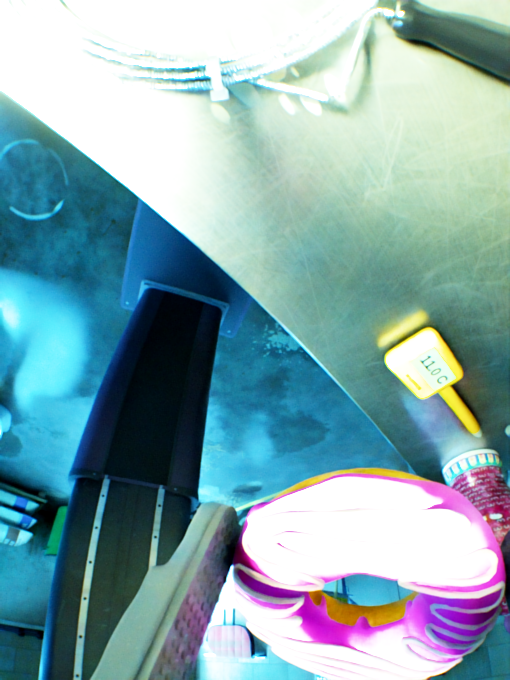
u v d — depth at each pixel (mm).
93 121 124
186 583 89
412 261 235
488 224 196
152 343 728
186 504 603
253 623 122
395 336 309
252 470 2305
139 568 508
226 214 199
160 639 74
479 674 1901
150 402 654
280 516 94
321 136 150
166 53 93
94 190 710
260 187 182
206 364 776
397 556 86
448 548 84
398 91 120
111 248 897
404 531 84
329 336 310
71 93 105
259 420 1821
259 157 163
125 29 80
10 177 596
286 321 293
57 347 1235
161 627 77
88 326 1170
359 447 2097
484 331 296
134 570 502
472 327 292
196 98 124
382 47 97
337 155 162
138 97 117
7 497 2209
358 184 180
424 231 209
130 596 481
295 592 104
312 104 131
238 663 3244
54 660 382
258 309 1194
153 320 764
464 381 364
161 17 78
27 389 1429
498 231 200
